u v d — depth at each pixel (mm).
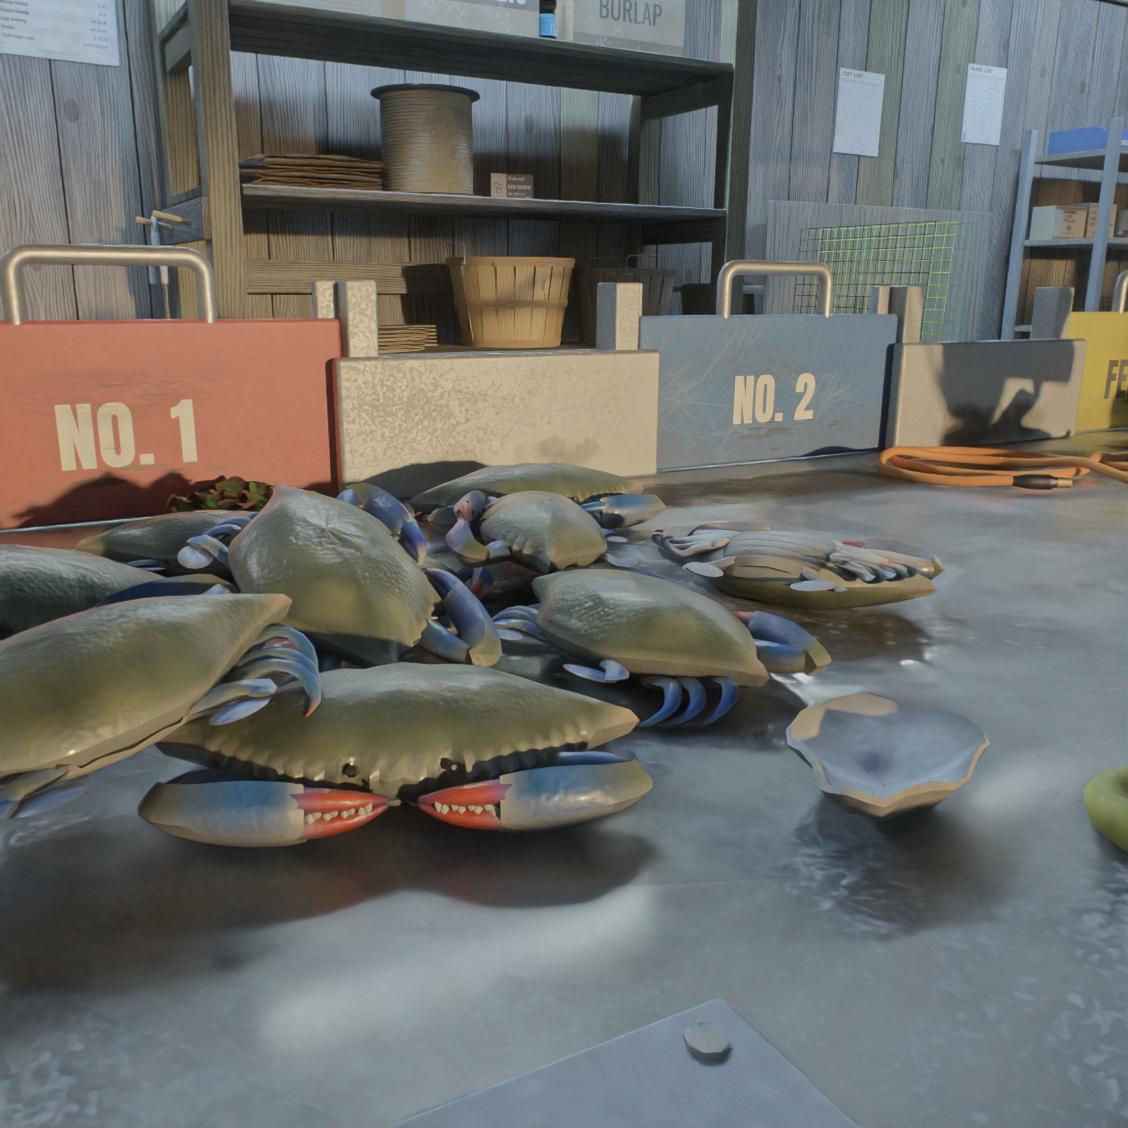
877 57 3787
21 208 2613
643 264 3418
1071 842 289
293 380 698
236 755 293
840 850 284
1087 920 254
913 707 382
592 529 526
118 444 654
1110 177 3897
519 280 2819
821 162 3775
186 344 660
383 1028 215
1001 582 545
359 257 3051
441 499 635
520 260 2795
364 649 372
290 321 688
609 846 285
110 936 244
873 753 326
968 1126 191
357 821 275
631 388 807
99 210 2698
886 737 333
